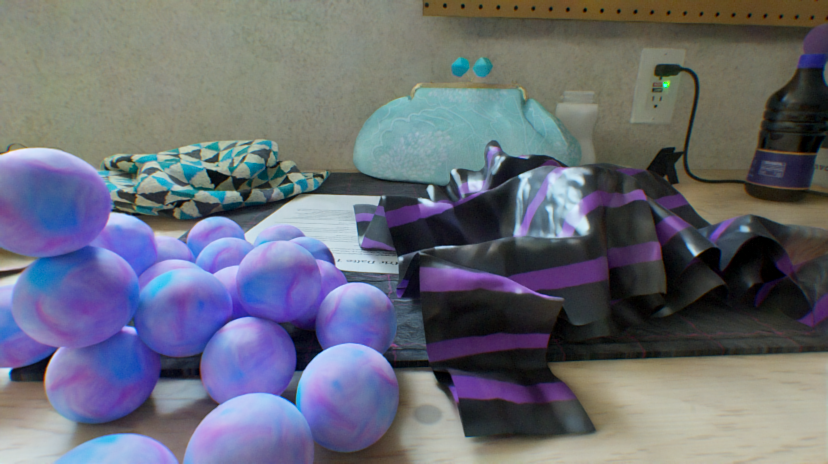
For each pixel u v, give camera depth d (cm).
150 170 39.6
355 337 17.3
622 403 17.6
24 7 57.6
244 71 62.3
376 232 30.8
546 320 18.2
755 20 63.7
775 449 15.5
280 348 16.5
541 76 66.0
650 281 22.5
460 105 52.4
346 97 64.6
